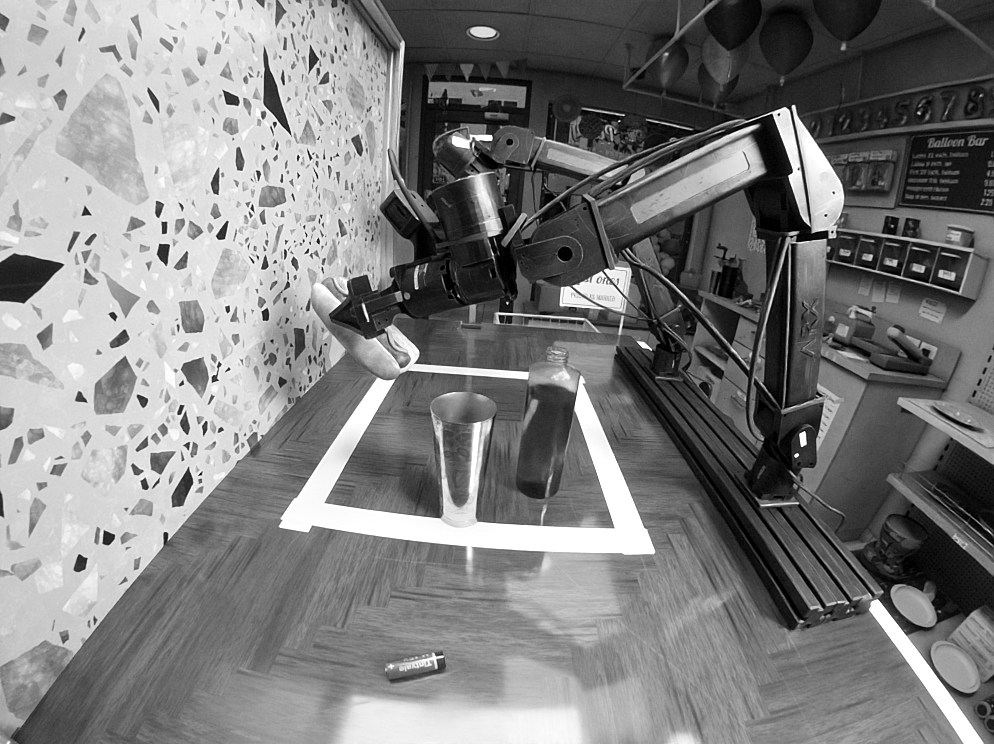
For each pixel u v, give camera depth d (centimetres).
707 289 318.5
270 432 56.5
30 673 15.0
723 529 43.7
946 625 78.0
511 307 346.4
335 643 27.9
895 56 109.2
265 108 43.8
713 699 24.3
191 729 18.4
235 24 32.7
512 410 70.4
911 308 125.4
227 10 30.5
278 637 27.3
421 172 297.4
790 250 29.4
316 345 73.4
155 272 31.1
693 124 276.0
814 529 37.6
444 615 32.1
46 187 17.7
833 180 25.7
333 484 47.3
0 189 14.2
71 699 16.4
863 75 131.2
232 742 18.5
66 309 21.5
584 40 202.0
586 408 73.2
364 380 77.2
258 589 31.3
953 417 74.0
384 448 56.1
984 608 67.1
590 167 61.7
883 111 122.8
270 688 23.0
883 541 103.6
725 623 31.2
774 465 40.9
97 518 24.7
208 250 38.9
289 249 58.5
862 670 23.9
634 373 84.8
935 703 18.6
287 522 40.1
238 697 21.7
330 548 37.7
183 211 33.6
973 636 64.5
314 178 62.9
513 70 262.6
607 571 37.9
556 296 314.5
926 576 99.0
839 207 26.6
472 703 24.6
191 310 37.4
